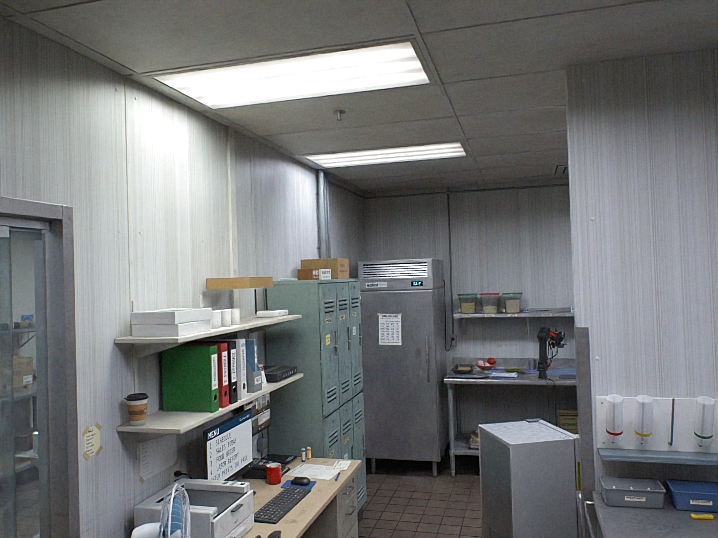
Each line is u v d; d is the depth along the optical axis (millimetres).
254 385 3082
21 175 2028
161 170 2818
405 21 2125
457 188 6138
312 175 4855
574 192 2621
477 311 6064
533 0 1994
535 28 2224
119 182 2520
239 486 2629
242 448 3132
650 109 2544
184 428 2388
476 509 4679
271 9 1997
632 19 2172
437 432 5393
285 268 4234
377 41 2284
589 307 2599
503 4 2016
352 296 4406
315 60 2471
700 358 2481
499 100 3134
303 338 3762
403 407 5457
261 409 3588
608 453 2490
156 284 2746
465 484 5243
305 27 2148
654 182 2536
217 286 3091
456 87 2893
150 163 2736
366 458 6051
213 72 2573
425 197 6225
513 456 3451
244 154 3672
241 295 3563
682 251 2504
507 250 5997
